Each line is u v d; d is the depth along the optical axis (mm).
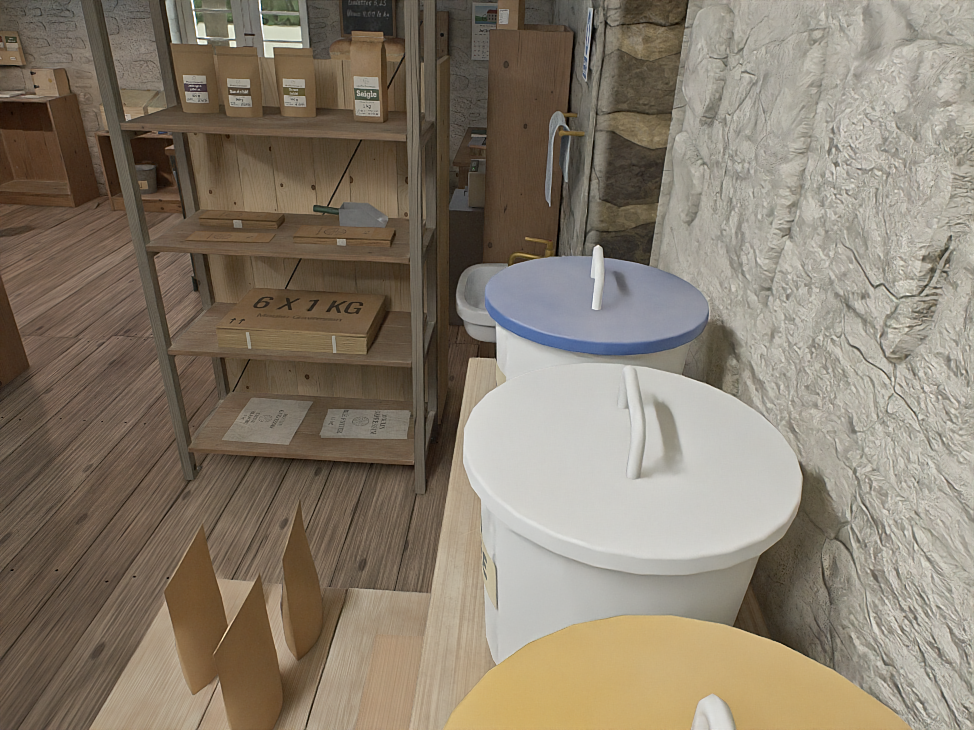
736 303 634
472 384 762
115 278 4747
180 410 2701
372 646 1104
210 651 1018
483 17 5619
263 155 2721
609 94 1938
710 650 271
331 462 2986
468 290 2662
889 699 346
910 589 332
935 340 340
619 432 402
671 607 348
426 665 444
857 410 408
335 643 1107
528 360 555
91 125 6221
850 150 417
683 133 876
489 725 241
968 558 302
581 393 441
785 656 269
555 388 446
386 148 2680
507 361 581
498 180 3106
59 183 6415
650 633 277
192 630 978
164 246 2377
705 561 320
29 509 2671
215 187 2793
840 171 428
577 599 354
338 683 1044
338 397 3150
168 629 1121
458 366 3778
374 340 2683
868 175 393
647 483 362
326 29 5748
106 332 4022
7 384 3481
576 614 359
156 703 1006
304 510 2709
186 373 3628
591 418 415
